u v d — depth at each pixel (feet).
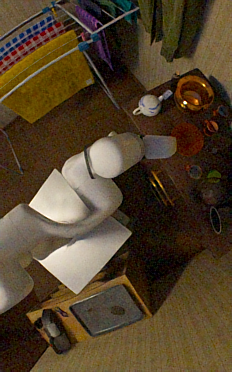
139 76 4.732
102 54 3.137
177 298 3.037
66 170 1.289
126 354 2.088
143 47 3.353
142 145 1.428
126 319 2.913
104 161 1.155
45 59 2.578
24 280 0.999
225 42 1.484
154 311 3.030
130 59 4.423
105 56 3.058
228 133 2.215
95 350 2.508
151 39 1.991
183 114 2.318
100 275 4.164
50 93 3.446
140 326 2.746
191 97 2.301
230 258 3.134
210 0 1.127
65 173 1.302
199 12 1.344
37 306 3.603
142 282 3.807
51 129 5.400
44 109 3.792
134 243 4.825
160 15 1.547
